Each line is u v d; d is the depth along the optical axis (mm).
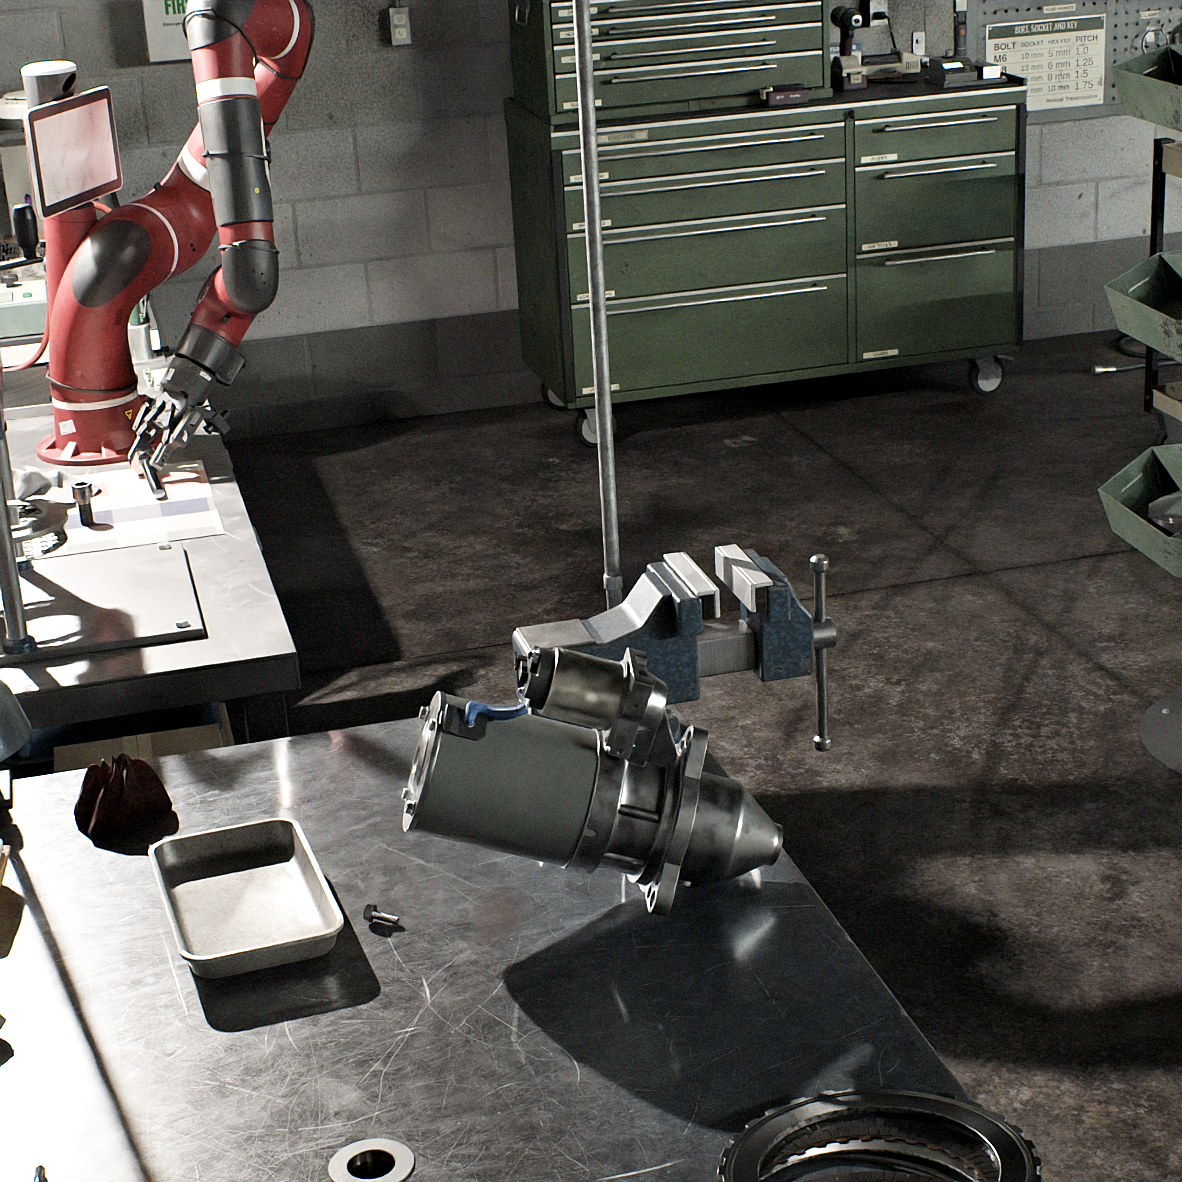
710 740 4472
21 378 3900
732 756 4395
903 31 6802
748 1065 1764
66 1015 1898
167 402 3358
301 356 6677
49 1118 1752
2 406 2640
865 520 5681
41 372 3932
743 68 6126
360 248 6610
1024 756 4317
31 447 3555
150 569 2931
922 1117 1683
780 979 1884
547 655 1951
